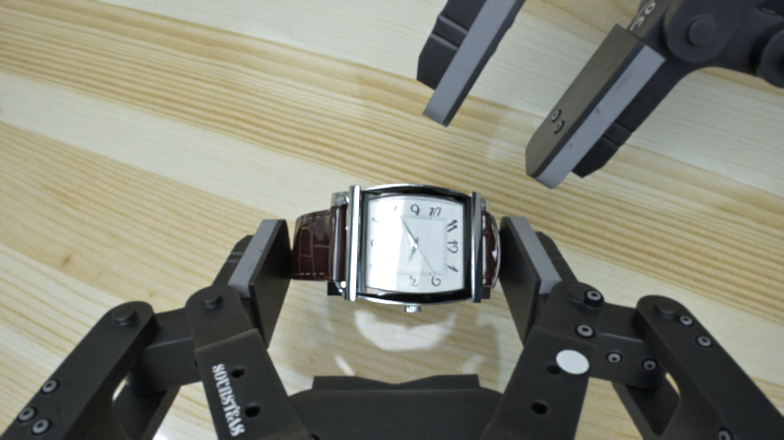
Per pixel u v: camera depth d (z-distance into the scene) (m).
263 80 0.240
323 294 0.208
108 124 0.238
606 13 0.243
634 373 0.094
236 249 0.125
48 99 0.245
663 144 0.221
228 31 0.250
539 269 0.107
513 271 0.123
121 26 0.256
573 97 0.098
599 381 0.192
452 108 0.095
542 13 0.244
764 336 0.193
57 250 0.219
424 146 0.225
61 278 0.215
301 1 0.253
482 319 0.202
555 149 0.094
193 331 0.087
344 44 0.244
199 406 0.197
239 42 0.248
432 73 0.095
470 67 0.089
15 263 0.219
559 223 0.212
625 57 0.080
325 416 0.071
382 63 0.239
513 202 0.216
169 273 0.214
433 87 0.097
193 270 0.213
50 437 0.064
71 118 0.240
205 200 0.223
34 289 0.214
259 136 0.231
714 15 0.071
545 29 0.241
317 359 0.200
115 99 0.242
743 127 0.221
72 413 0.069
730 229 0.207
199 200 0.223
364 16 0.248
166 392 0.097
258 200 0.222
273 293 0.121
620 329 0.093
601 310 0.092
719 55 0.078
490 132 0.226
